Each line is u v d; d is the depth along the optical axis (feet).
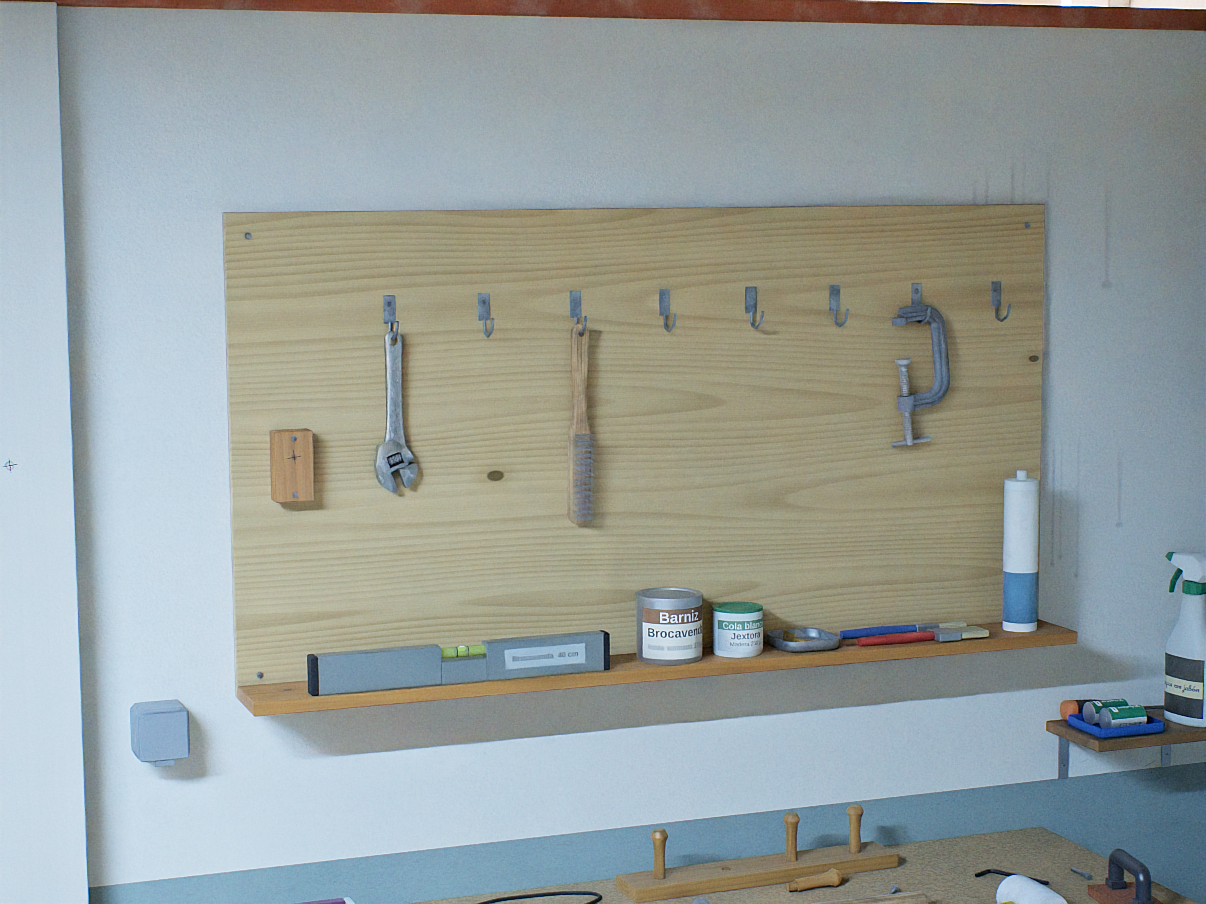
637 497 9.917
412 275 9.449
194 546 9.309
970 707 10.698
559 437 9.758
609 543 9.894
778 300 10.053
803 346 10.121
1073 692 10.892
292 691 9.261
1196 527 11.039
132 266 9.097
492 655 9.427
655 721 10.129
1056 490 10.736
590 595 9.889
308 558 9.424
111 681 9.248
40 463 8.860
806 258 10.079
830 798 10.486
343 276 9.346
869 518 10.333
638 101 9.782
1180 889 11.237
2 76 8.652
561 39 9.629
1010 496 10.346
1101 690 10.947
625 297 9.795
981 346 10.441
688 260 9.880
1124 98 10.634
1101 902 9.690
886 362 10.277
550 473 9.761
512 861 9.957
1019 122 10.451
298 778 9.573
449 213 9.477
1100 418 10.779
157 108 9.064
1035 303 10.517
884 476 10.336
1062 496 10.751
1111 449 10.819
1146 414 10.867
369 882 9.734
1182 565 10.743
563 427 9.760
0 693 8.901
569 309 9.711
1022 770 10.838
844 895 9.857
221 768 9.450
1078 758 10.943
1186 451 10.971
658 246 9.824
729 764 10.283
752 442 10.084
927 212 10.267
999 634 10.338
